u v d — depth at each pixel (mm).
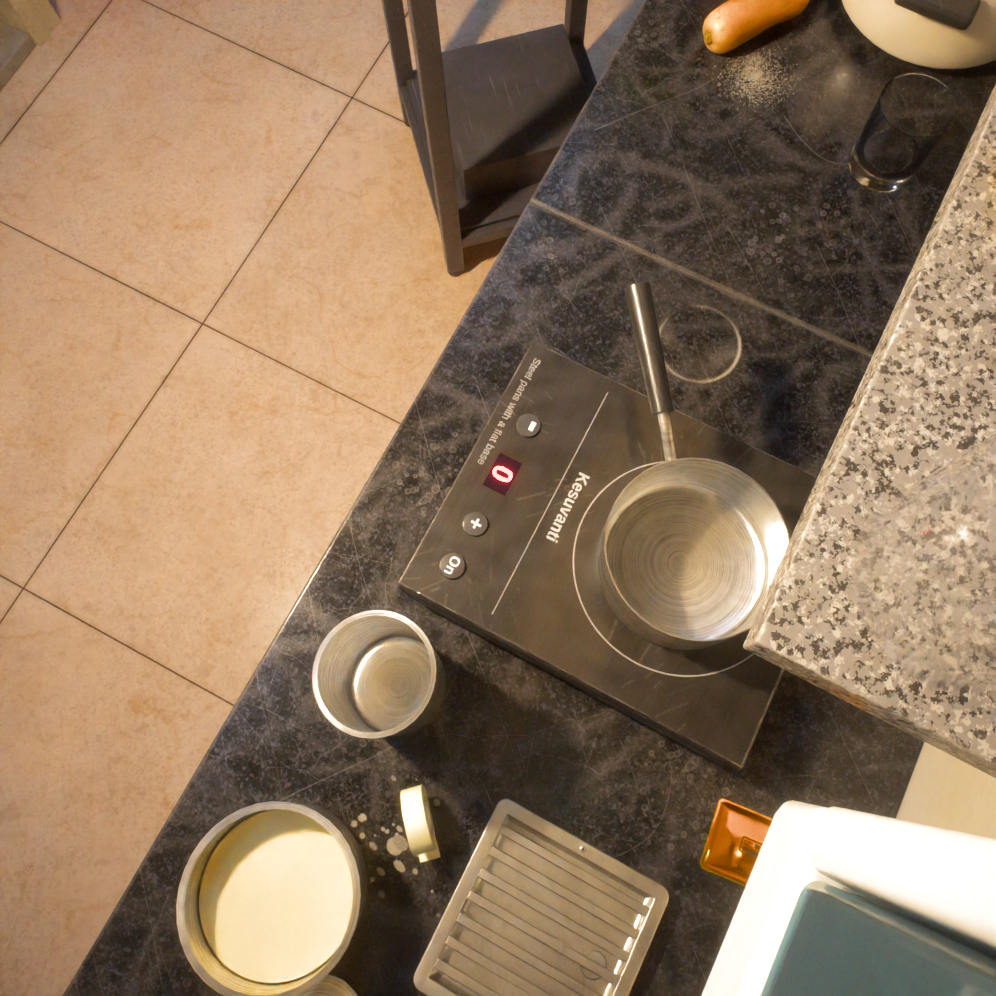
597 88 1074
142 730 1685
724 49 1063
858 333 988
